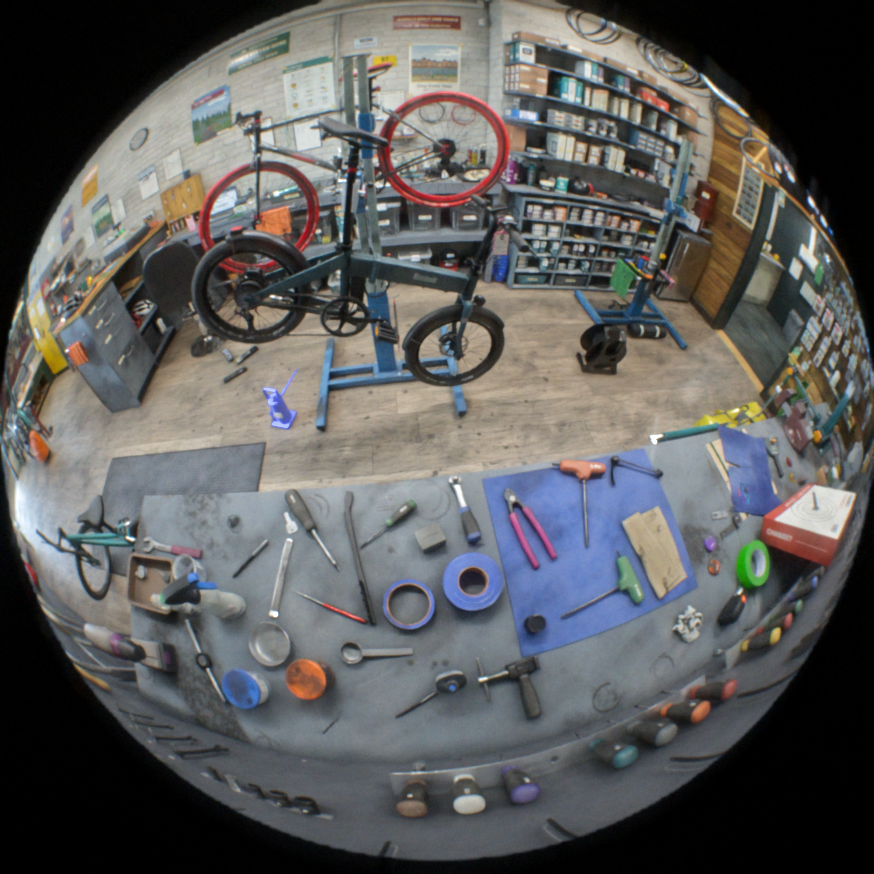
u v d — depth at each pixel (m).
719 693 0.203
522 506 0.663
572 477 0.713
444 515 0.668
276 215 1.966
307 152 2.068
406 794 0.191
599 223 2.261
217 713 0.375
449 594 0.540
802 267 2.083
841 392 0.964
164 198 1.818
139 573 0.519
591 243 2.541
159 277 1.571
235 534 0.625
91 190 1.112
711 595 0.517
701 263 2.453
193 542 0.603
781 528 0.487
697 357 2.367
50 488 1.463
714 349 2.462
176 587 0.368
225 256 0.975
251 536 0.626
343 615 0.544
